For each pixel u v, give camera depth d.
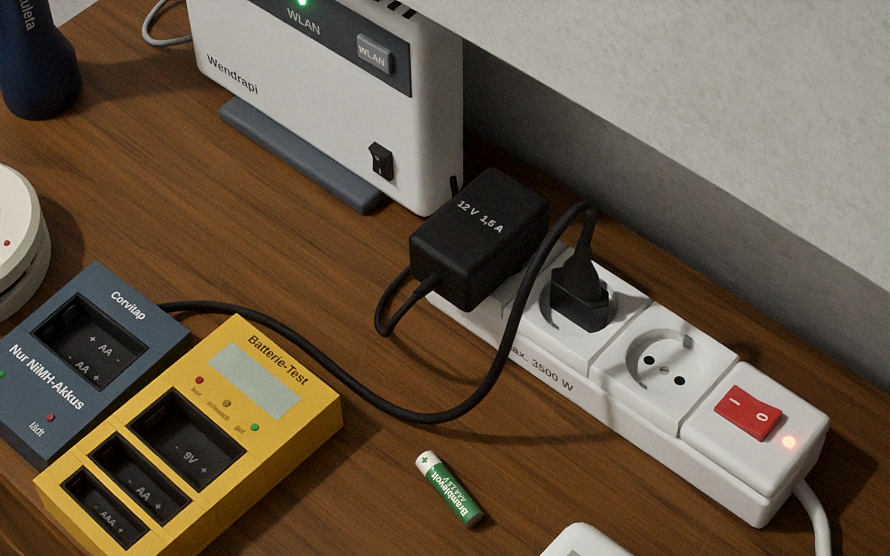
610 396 0.683
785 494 0.657
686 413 0.660
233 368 0.695
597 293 0.684
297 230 0.787
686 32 0.474
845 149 0.454
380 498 0.679
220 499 0.649
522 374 0.724
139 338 0.708
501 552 0.660
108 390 0.688
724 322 0.743
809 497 0.657
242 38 0.790
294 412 0.679
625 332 0.690
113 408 0.688
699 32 0.470
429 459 0.680
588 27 0.508
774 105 0.466
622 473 0.686
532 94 0.800
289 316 0.749
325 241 0.781
